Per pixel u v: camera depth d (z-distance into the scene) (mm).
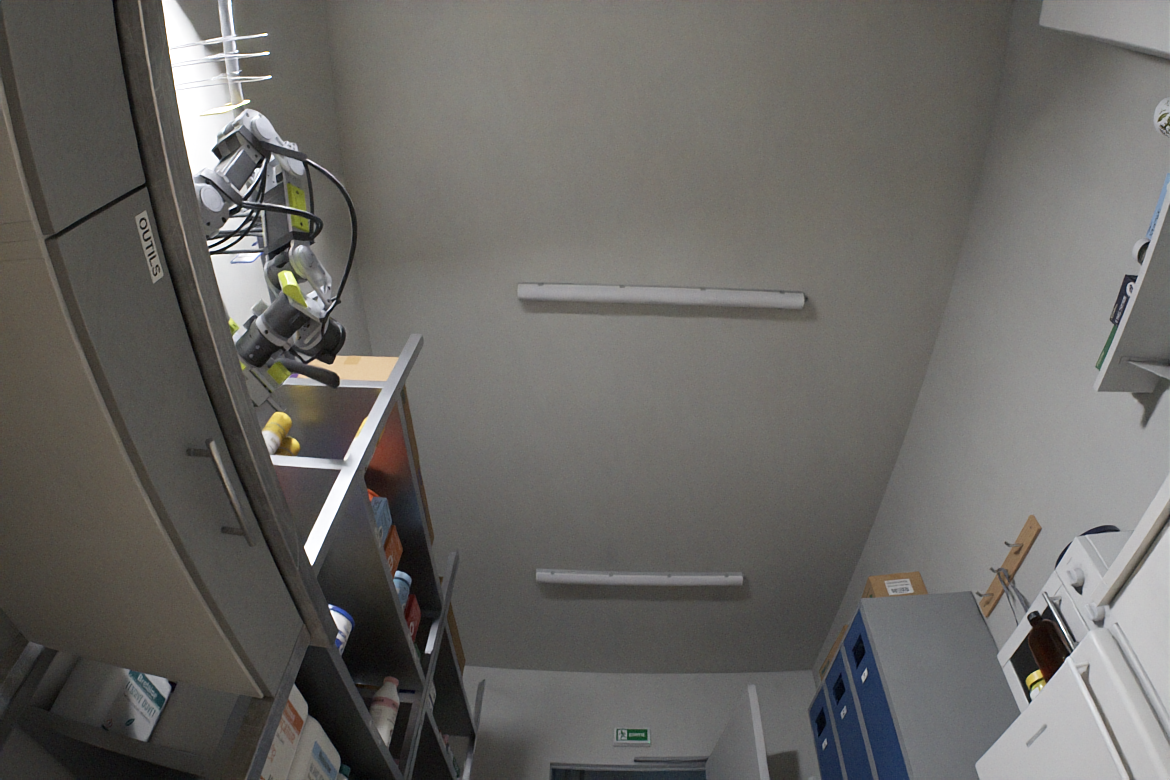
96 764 852
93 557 667
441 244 2609
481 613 3913
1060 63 1796
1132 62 1451
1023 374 2118
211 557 699
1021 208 2115
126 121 517
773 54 2188
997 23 2062
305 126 2065
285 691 862
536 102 2301
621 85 2265
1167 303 1314
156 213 585
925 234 2545
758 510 3391
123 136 516
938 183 2424
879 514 3380
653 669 4237
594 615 3897
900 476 3148
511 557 3612
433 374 2951
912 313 2747
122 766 831
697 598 3797
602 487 3307
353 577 1651
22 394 530
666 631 3985
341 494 1364
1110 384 1447
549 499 3359
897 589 2428
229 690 819
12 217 427
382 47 2178
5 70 363
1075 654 975
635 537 3506
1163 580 829
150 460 590
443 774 2269
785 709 4008
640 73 2240
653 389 2980
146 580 682
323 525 1281
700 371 2925
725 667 4228
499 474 3271
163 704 1087
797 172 2427
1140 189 1489
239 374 728
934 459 2791
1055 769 957
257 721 792
